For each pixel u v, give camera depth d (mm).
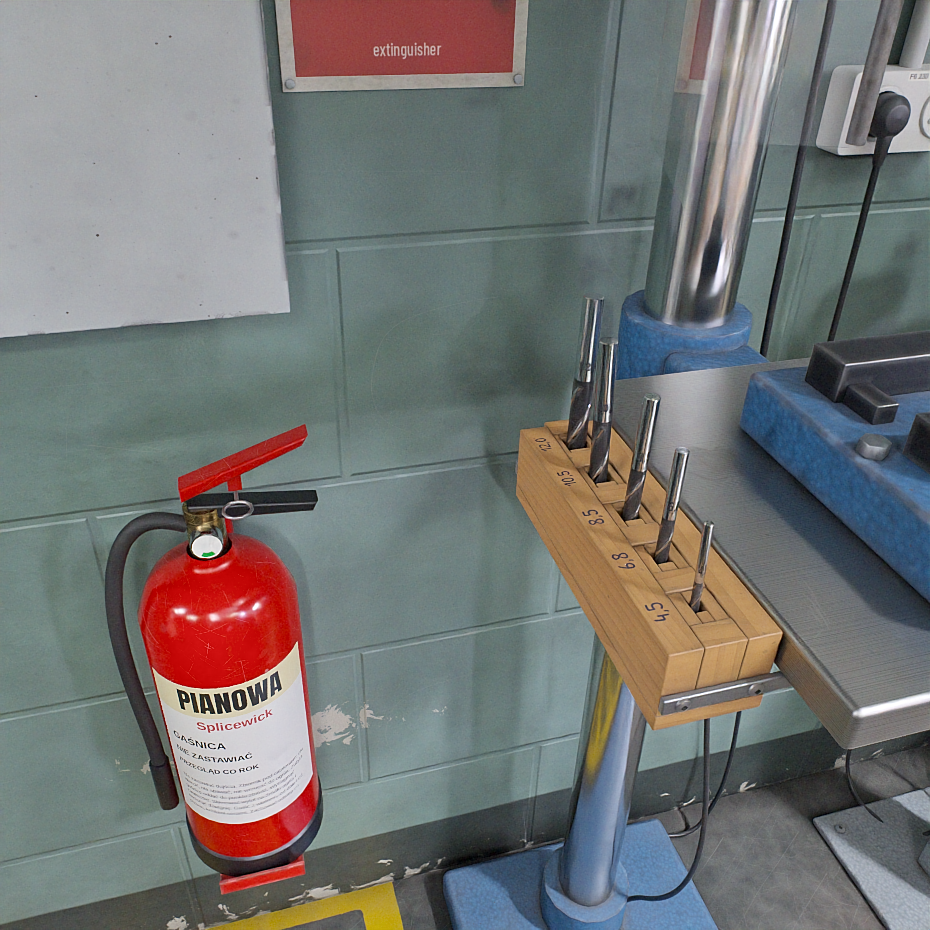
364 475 895
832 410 482
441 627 1046
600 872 1118
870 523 436
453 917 1226
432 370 850
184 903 1196
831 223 888
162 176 550
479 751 1197
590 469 493
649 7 721
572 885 1150
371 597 988
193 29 511
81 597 879
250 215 578
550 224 802
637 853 1304
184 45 514
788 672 393
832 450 457
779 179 844
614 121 766
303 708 869
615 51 733
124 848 1101
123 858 1111
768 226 869
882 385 491
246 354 787
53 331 583
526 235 801
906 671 370
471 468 929
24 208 537
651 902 1240
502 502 967
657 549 432
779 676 400
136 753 1017
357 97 695
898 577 423
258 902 1243
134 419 791
